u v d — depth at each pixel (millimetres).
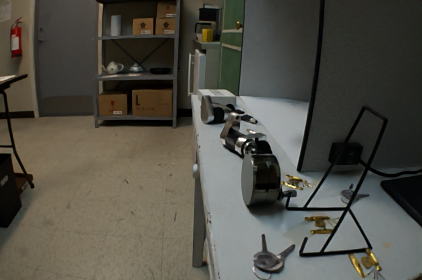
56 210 1361
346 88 352
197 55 1604
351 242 252
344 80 347
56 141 2269
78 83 2885
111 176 1783
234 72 1032
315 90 347
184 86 2962
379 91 357
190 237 1292
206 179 374
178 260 1139
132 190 1647
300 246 252
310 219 293
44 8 2426
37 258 995
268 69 822
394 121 383
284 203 326
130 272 1039
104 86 2857
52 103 2942
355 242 251
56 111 2991
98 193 1578
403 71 345
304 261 232
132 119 2647
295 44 792
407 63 339
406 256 216
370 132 387
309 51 804
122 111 2648
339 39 320
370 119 377
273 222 291
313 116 367
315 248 248
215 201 326
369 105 366
